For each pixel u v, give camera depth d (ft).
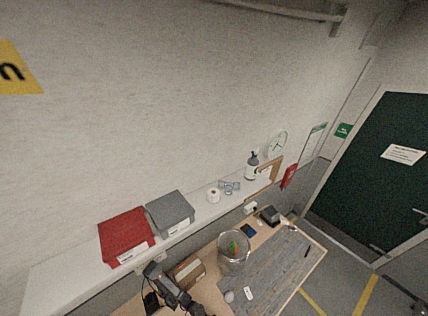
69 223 2.060
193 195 3.069
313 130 5.225
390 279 6.815
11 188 1.586
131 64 1.619
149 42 1.619
